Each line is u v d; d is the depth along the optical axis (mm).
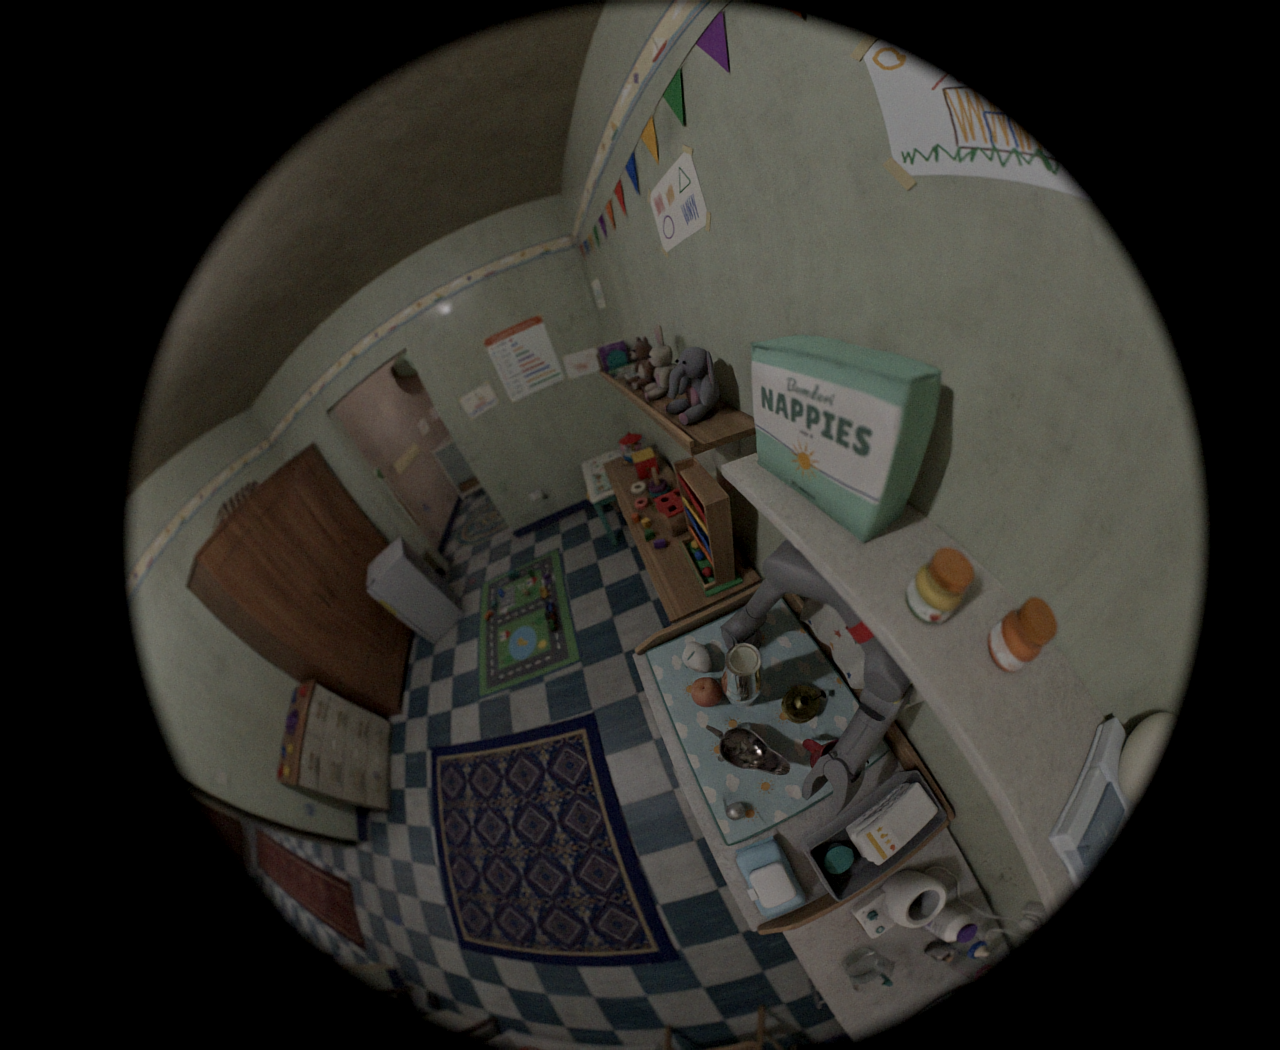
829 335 347
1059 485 118
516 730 1483
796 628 764
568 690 1654
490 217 1082
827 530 350
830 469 318
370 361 1339
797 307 369
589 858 891
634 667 1701
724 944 458
